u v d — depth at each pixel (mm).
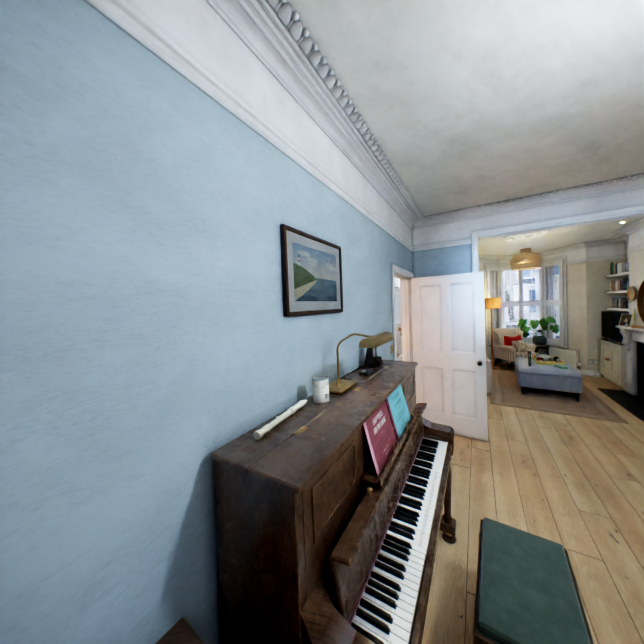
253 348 1001
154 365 693
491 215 3086
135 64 669
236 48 960
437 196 2679
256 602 732
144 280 677
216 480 802
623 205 2539
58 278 537
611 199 2579
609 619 1319
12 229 485
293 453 778
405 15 984
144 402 671
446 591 1474
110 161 619
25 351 496
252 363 995
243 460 751
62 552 534
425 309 3357
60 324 538
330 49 1104
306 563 682
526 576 1075
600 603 1389
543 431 3205
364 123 1548
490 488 2268
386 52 1126
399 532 1045
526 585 1042
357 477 976
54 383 529
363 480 994
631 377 4239
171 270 737
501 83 1309
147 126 691
